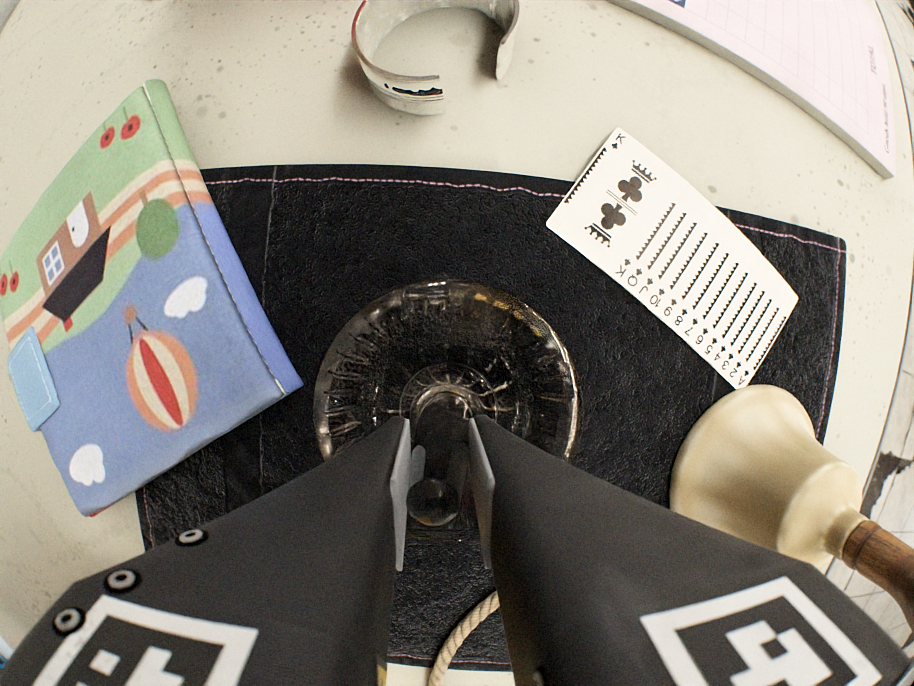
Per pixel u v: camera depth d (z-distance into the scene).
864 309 0.154
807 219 0.152
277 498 0.055
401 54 0.151
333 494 0.058
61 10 0.148
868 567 0.075
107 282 0.133
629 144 0.148
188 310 0.131
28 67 0.152
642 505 0.052
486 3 0.140
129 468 0.139
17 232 0.136
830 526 0.096
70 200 0.132
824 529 0.097
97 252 0.132
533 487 0.061
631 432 0.158
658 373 0.156
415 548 0.164
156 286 0.131
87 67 0.153
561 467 0.068
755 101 0.148
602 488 0.059
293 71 0.153
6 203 0.161
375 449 0.079
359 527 0.050
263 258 0.156
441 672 0.163
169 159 0.130
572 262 0.153
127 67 0.153
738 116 0.149
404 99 0.141
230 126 0.155
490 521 0.069
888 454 1.063
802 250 0.149
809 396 0.155
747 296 0.150
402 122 0.154
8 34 0.148
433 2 0.144
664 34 0.147
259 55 0.152
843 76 0.135
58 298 0.136
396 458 0.077
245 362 0.131
